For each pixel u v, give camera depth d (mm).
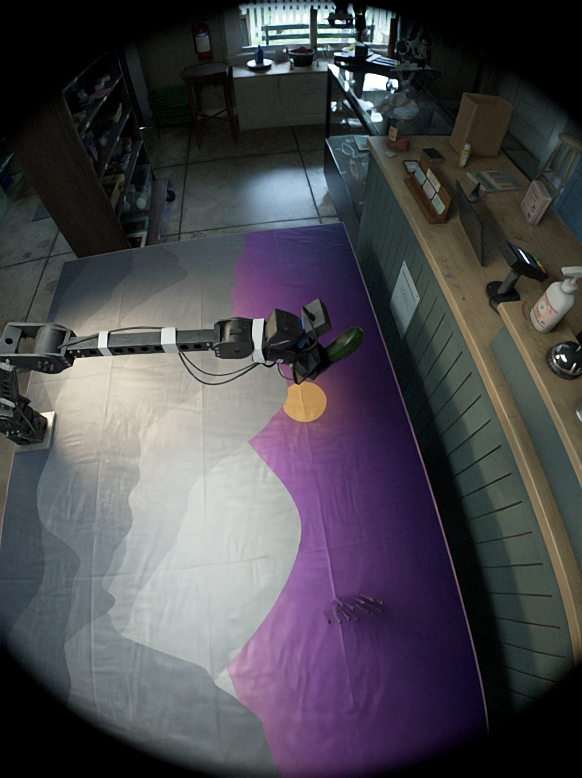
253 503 914
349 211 2174
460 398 1106
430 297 1222
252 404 1053
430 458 1405
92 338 664
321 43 3090
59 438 1007
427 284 1231
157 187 2603
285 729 669
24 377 1992
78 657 730
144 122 3505
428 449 1417
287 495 922
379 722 671
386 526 880
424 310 1287
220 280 1304
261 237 1419
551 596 738
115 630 766
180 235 2574
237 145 3248
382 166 1393
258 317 1214
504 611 936
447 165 1388
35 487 934
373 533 873
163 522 892
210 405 1053
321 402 1052
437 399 1276
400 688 705
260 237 1419
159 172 3047
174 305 1248
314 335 677
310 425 1017
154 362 1131
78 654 733
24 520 888
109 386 1091
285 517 896
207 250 1387
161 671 725
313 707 691
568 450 633
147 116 3454
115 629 767
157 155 3217
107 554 851
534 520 779
